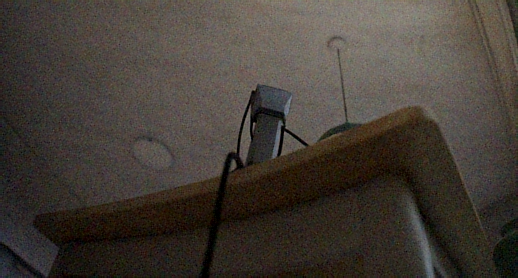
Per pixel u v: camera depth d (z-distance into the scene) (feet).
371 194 1.232
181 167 9.236
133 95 8.282
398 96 8.293
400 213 1.098
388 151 1.239
